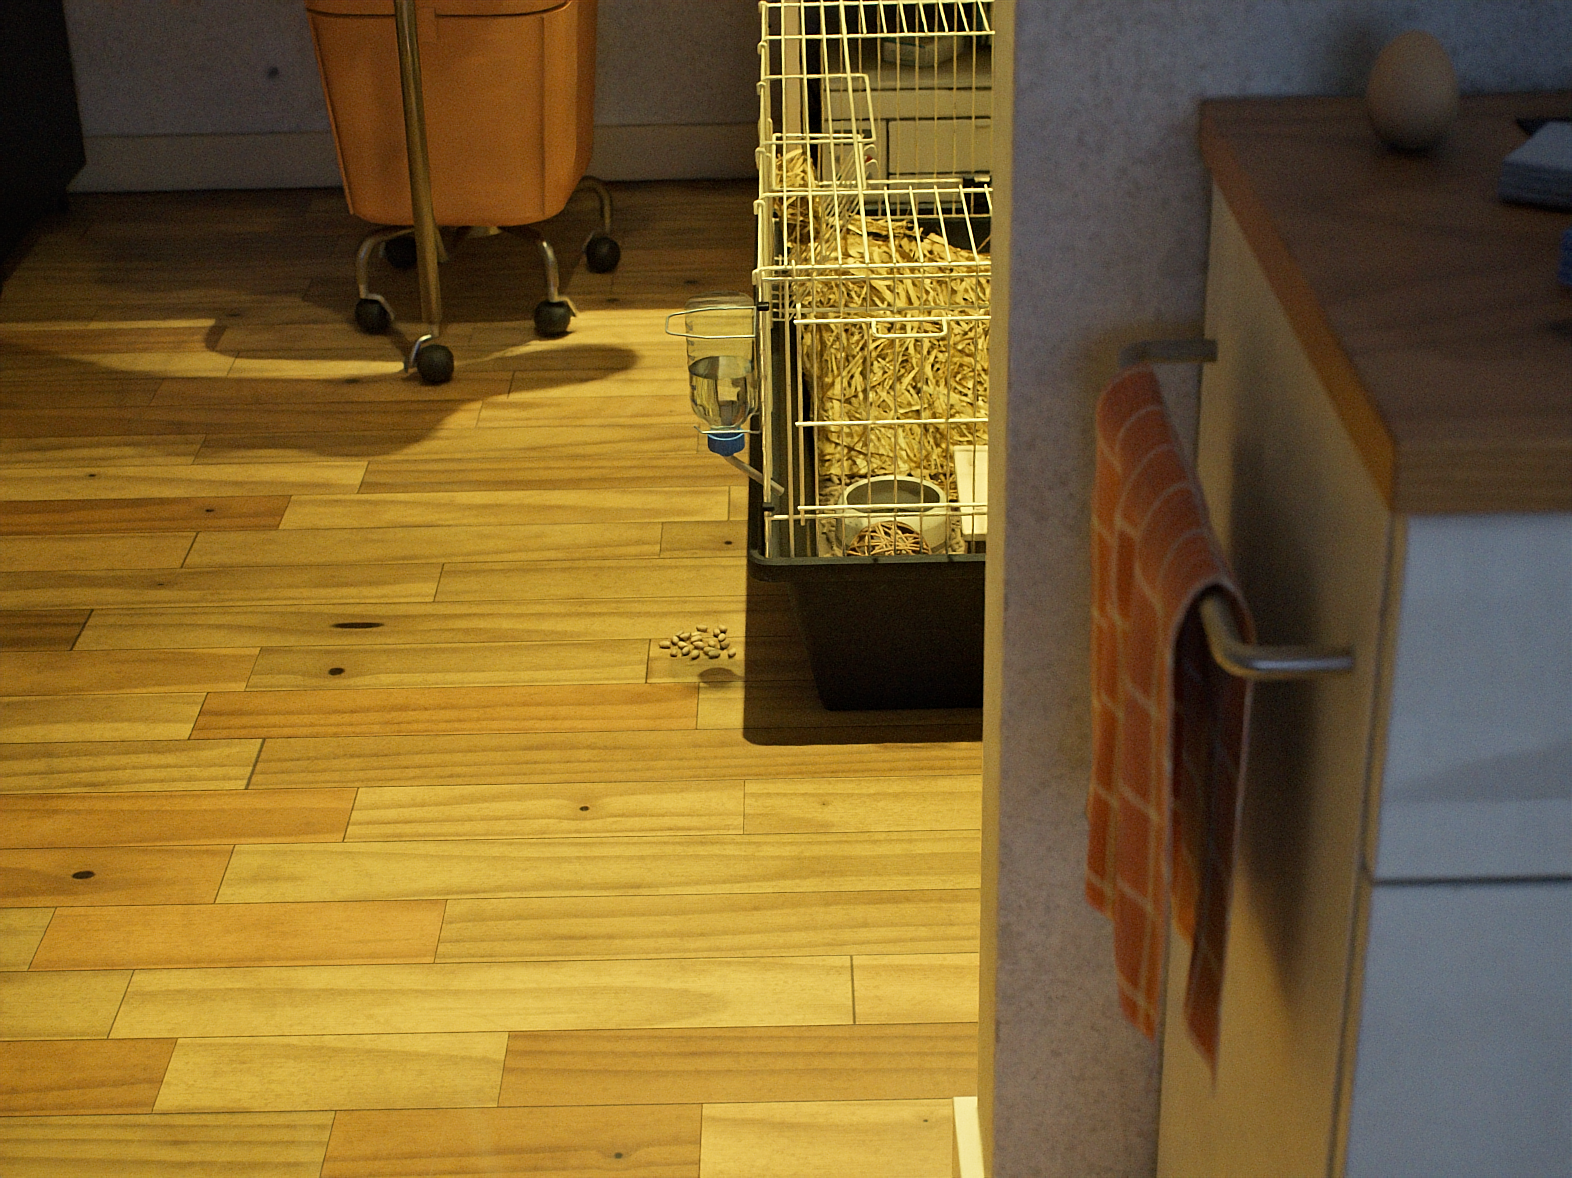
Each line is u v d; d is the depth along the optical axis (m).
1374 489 0.916
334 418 3.029
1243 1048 1.218
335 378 3.147
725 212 3.713
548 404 3.055
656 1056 1.888
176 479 2.875
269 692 2.414
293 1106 1.843
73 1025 1.939
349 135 3.123
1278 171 1.128
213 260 3.567
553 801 2.222
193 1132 1.819
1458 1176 1.006
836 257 2.916
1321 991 1.030
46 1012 1.955
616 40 3.771
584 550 2.683
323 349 3.239
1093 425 1.333
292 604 2.582
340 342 3.261
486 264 3.526
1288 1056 1.104
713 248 3.567
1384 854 0.937
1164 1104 1.494
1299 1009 1.077
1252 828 1.181
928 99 3.280
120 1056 1.902
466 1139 1.805
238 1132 1.818
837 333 2.880
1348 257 1.022
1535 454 0.852
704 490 2.816
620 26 3.761
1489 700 0.908
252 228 3.693
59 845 2.174
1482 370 0.908
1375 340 0.937
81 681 2.442
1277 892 1.122
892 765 2.265
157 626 2.544
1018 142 1.264
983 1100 1.615
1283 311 1.041
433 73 3.059
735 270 3.481
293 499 2.818
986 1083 1.584
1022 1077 1.525
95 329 3.324
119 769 2.288
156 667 2.464
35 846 2.173
